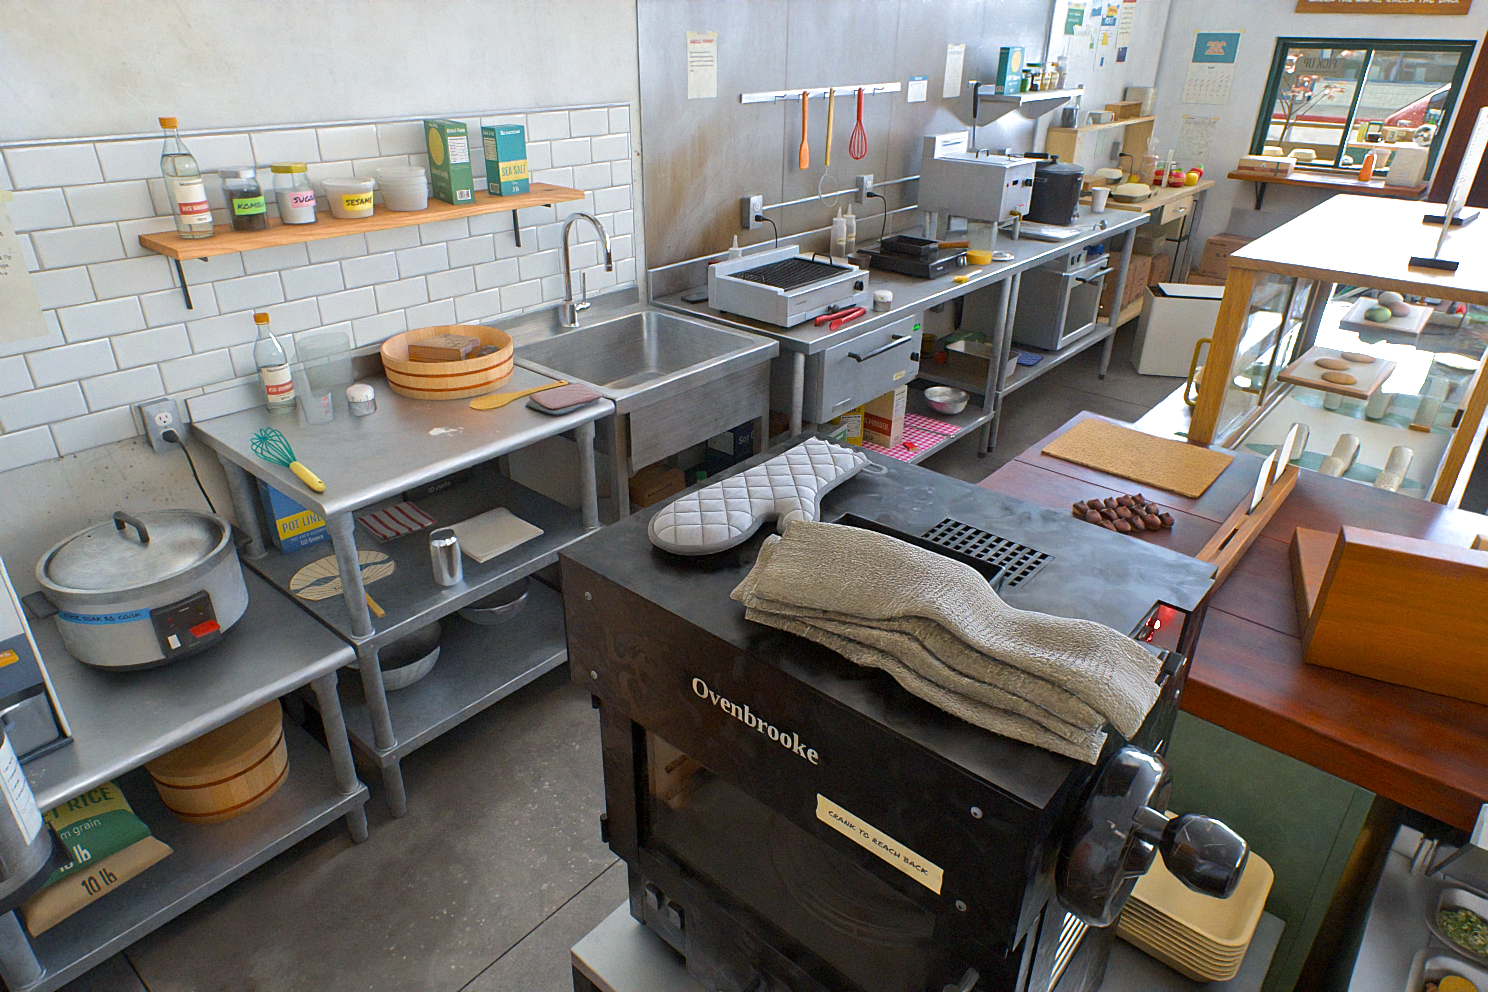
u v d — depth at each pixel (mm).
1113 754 633
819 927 931
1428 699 1106
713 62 3087
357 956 1954
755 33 3196
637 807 961
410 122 2363
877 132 3920
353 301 2389
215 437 2107
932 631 653
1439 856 976
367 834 2229
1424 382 2504
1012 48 4265
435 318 2584
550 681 2762
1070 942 805
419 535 2444
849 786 679
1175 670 730
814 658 698
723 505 856
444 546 2176
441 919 2035
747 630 729
